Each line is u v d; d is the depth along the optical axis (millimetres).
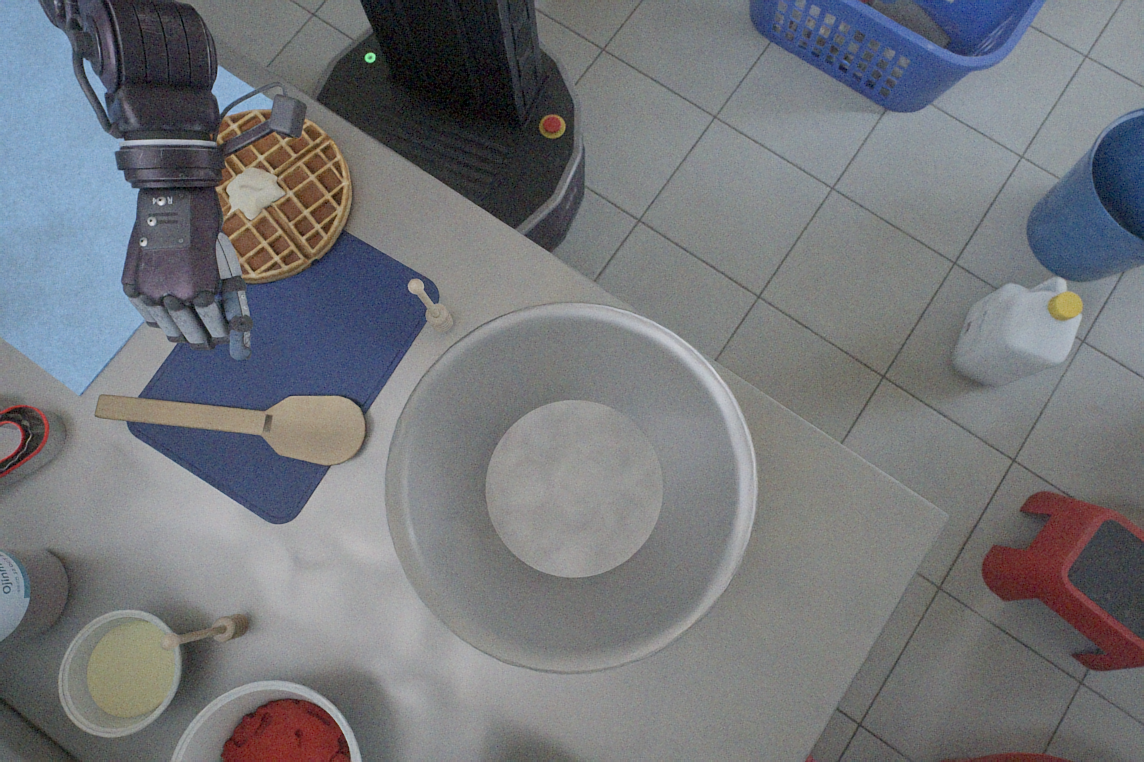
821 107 1618
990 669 1375
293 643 629
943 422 1472
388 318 687
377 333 684
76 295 692
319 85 1361
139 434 666
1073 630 1389
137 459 663
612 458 657
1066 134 1602
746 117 1614
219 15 1675
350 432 656
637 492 651
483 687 621
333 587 639
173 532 649
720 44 1652
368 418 669
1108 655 1296
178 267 488
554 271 698
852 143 1600
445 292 694
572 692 620
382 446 664
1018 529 1428
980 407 1478
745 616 632
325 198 694
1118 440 1463
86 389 676
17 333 685
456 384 598
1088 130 1604
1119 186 1516
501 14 1058
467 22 1105
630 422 664
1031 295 1295
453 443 617
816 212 1567
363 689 621
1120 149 1434
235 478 657
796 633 629
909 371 1494
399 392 674
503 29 1087
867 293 1529
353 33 1663
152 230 490
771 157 1594
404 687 621
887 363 1498
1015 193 1574
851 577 638
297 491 654
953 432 1468
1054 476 1449
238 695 566
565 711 617
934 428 1470
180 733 615
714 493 591
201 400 672
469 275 697
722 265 1543
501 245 703
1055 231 1443
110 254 701
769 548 644
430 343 684
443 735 613
